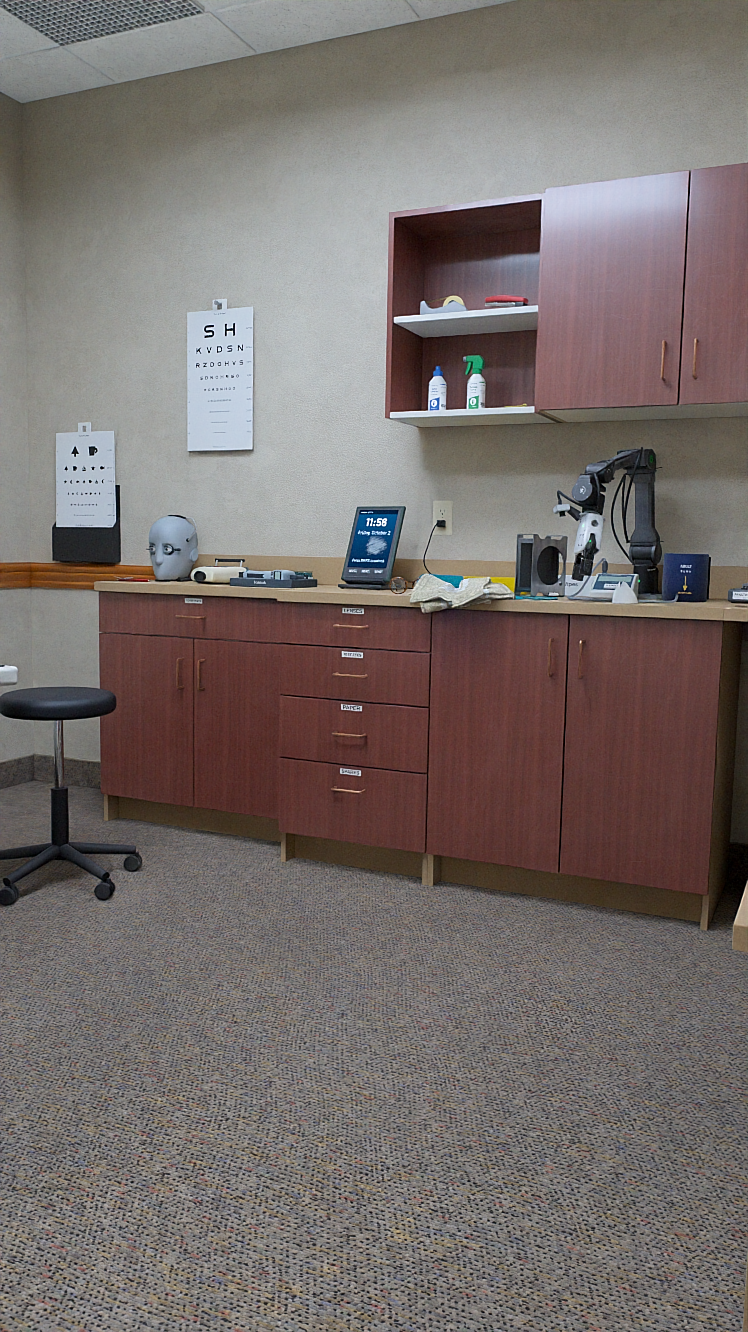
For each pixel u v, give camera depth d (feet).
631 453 9.444
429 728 9.951
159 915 9.191
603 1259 4.830
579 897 9.720
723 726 9.212
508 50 10.706
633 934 8.945
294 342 12.048
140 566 13.176
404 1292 4.592
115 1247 4.851
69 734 14.018
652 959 8.403
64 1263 4.737
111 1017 7.200
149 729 11.820
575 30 10.411
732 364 9.148
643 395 9.489
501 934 8.888
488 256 10.954
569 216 9.612
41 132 13.258
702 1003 7.599
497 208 10.116
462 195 11.054
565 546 10.001
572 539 10.916
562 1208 5.199
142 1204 5.170
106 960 8.180
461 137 10.998
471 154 10.971
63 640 13.905
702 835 8.940
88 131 12.958
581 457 10.795
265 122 11.933
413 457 11.571
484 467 11.240
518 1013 7.379
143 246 12.783
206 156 12.296
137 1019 7.177
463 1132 5.861
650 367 9.440
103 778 12.167
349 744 10.286
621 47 10.245
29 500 13.918
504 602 9.412
